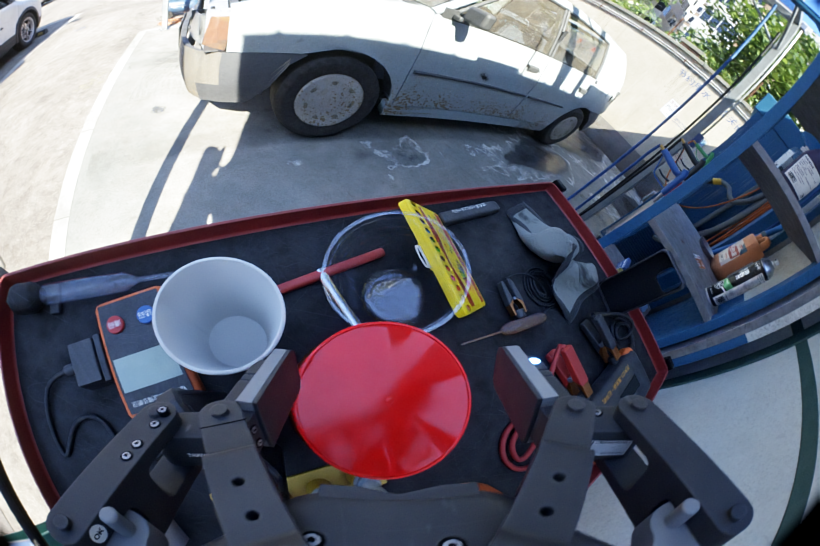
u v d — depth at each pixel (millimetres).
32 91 986
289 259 301
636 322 452
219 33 883
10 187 724
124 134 1186
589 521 277
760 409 215
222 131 1434
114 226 955
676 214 739
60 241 801
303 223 332
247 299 216
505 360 98
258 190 1315
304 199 1379
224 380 217
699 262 619
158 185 1132
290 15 874
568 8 1277
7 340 119
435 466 232
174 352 134
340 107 1480
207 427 55
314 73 1201
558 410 63
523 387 81
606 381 317
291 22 904
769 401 208
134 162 1135
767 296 335
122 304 193
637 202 3165
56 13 1726
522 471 245
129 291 219
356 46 1126
